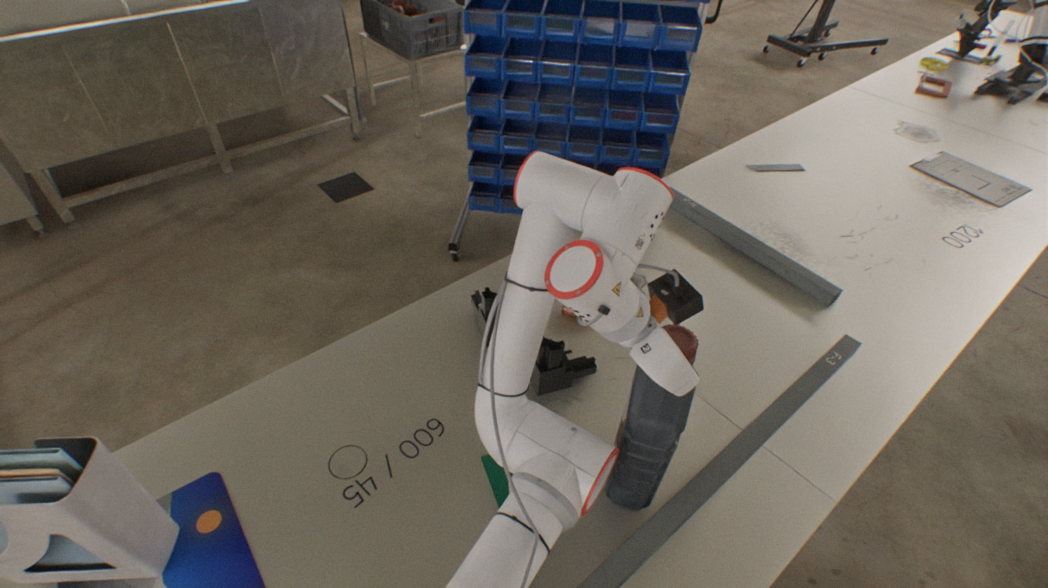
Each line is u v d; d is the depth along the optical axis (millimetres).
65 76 2454
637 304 674
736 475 1046
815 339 1311
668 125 2325
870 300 1416
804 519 987
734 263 1511
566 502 750
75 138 2609
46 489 684
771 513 993
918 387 1213
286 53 3003
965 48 2687
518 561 705
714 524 976
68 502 681
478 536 949
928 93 2397
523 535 722
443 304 1363
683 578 908
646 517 982
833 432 1122
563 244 715
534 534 726
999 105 2332
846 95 2364
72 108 2536
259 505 978
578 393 1176
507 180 2636
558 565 918
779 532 968
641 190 637
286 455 1051
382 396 1157
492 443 831
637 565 883
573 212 669
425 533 950
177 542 926
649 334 720
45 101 2459
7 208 2595
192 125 2906
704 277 1465
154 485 1000
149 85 2679
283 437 1079
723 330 1324
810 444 1100
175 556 910
